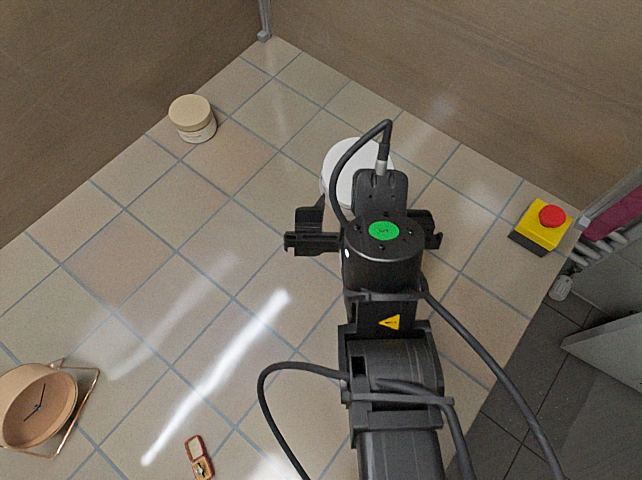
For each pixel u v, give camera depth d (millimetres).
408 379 278
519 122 705
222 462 592
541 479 1227
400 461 251
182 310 685
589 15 521
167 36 752
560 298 1247
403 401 261
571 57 571
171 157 816
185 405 624
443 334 669
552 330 1411
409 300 299
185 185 788
